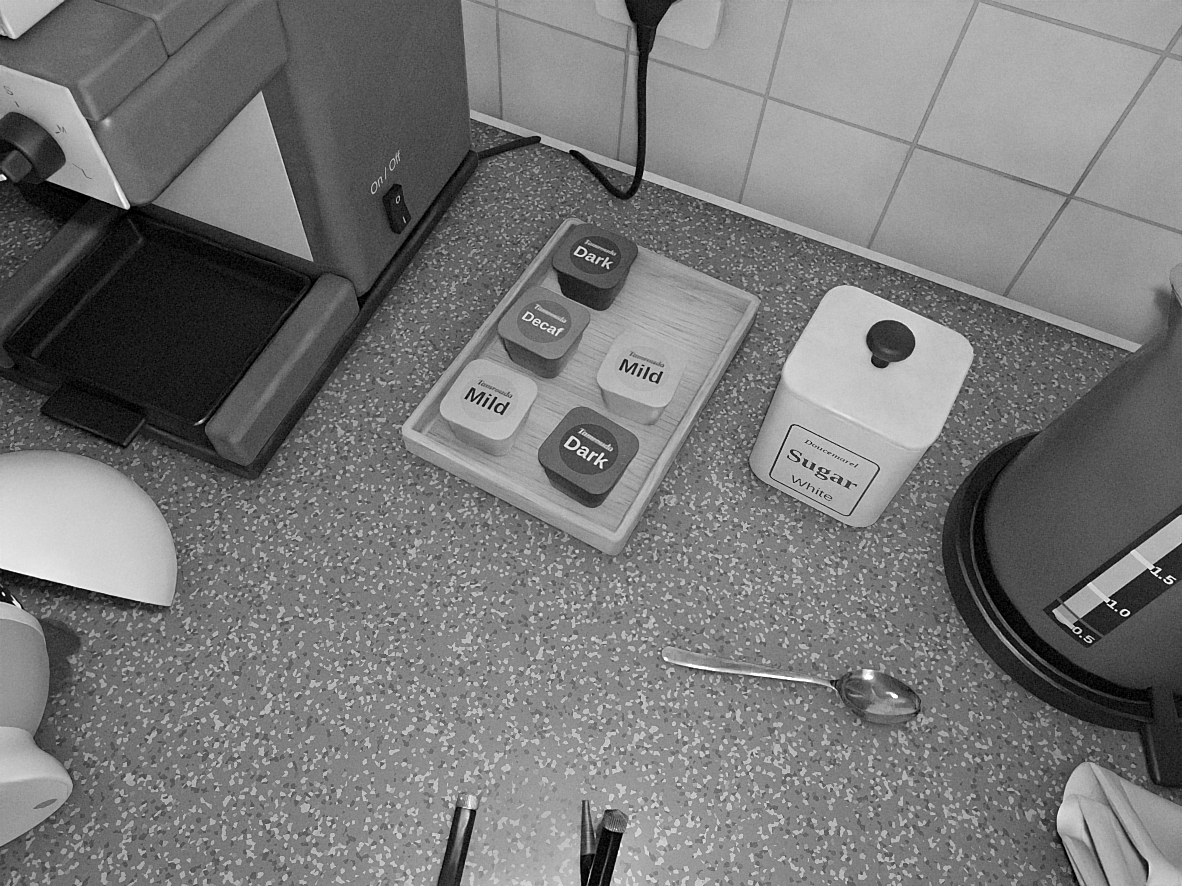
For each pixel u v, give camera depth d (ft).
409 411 1.887
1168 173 1.724
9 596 1.405
